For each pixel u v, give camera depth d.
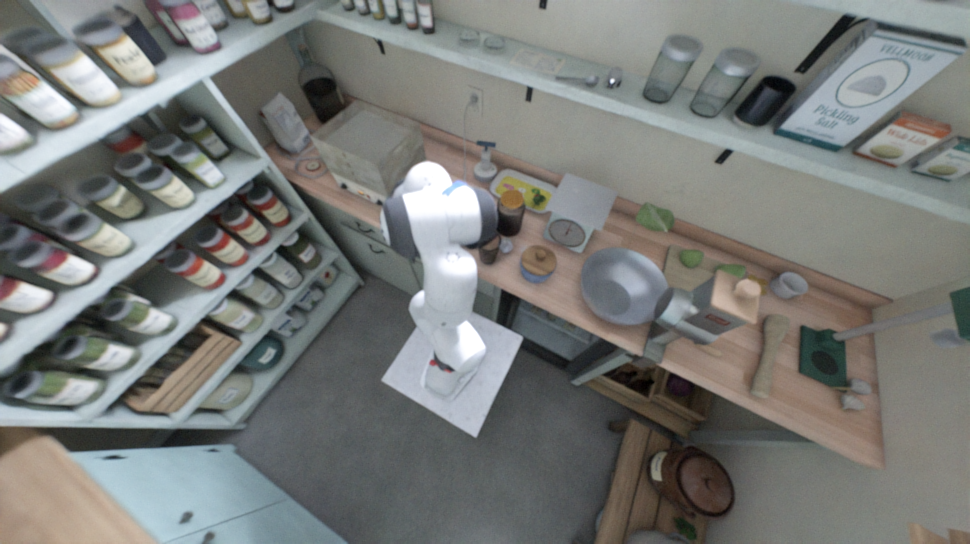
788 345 0.965
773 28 0.655
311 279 1.563
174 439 1.590
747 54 0.664
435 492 1.492
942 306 0.710
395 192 0.716
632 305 1.019
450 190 0.509
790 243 1.004
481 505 1.469
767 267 1.098
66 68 0.659
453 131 1.348
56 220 0.803
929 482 0.723
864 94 0.597
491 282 1.098
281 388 1.717
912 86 0.561
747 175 0.907
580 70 0.845
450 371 0.929
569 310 1.015
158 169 0.895
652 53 0.790
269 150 1.379
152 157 0.983
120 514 0.812
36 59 0.633
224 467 1.314
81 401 0.939
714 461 1.130
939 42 0.511
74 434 1.227
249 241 1.225
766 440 1.104
